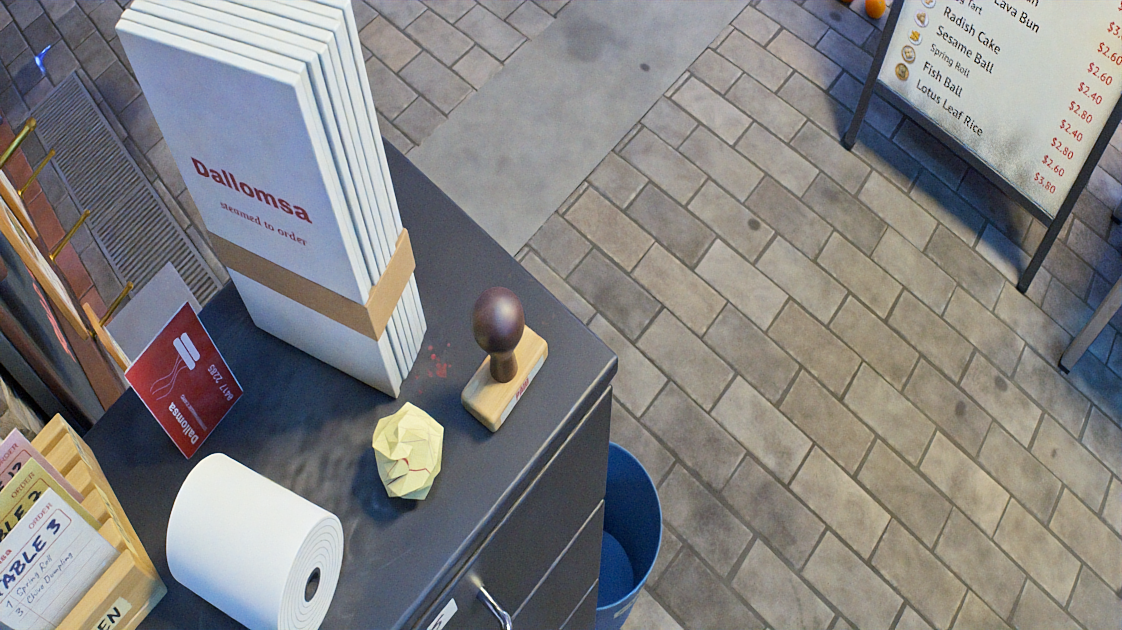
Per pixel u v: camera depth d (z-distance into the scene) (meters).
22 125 2.120
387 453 0.444
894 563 1.414
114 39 2.262
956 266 1.715
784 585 1.416
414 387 0.503
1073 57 1.385
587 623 0.909
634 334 1.679
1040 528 1.416
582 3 2.170
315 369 0.512
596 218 1.824
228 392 0.494
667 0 2.163
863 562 1.424
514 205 1.850
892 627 1.361
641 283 1.738
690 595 1.420
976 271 1.706
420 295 0.534
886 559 1.420
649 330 1.681
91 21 2.324
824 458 1.526
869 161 1.871
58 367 0.586
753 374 1.620
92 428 0.498
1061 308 1.647
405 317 0.477
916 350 1.626
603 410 0.534
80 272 1.837
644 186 1.863
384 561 0.451
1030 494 1.449
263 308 0.498
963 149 1.650
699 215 1.815
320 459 0.483
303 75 0.316
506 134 1.954
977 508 1.448
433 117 1.997
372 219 0.403
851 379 1.604
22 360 0.467
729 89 1.999
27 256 0.488
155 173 1.978
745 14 2.130
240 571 0.384
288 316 0.486
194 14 0.338
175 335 0.439
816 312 1.680
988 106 1.572
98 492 0.428
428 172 1.911
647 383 1.625
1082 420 1.515
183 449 0.477
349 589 0.444
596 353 0.508
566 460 0.523
